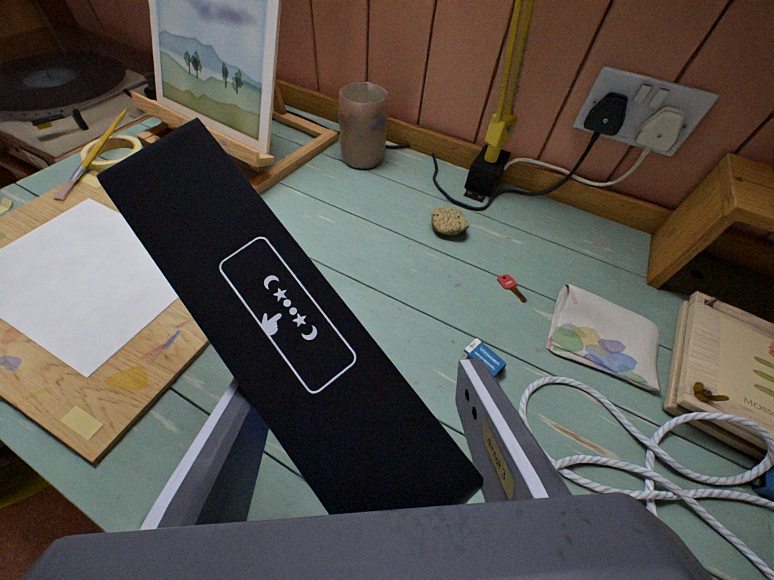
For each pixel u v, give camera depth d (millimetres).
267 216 113
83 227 513
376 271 510
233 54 526
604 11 457
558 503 55
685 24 428
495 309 481
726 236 544
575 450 374
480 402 98
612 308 469
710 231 434
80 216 526
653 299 510
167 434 359
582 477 354
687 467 371
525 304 490
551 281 519
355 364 103
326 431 98
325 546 50
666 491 355
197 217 112
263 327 104
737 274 551
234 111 567
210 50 544
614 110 495
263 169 610
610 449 377
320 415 99
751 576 317
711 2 407
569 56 505
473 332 456
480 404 98
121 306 436
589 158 585
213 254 109
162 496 70
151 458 345
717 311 455
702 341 425
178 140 118
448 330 456
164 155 116
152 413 371
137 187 113
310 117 766
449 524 52
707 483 362
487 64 562
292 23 676
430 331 453
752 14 398
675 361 433
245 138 578
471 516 53
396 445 98
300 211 578
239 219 112
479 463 101
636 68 478
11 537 911
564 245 568
